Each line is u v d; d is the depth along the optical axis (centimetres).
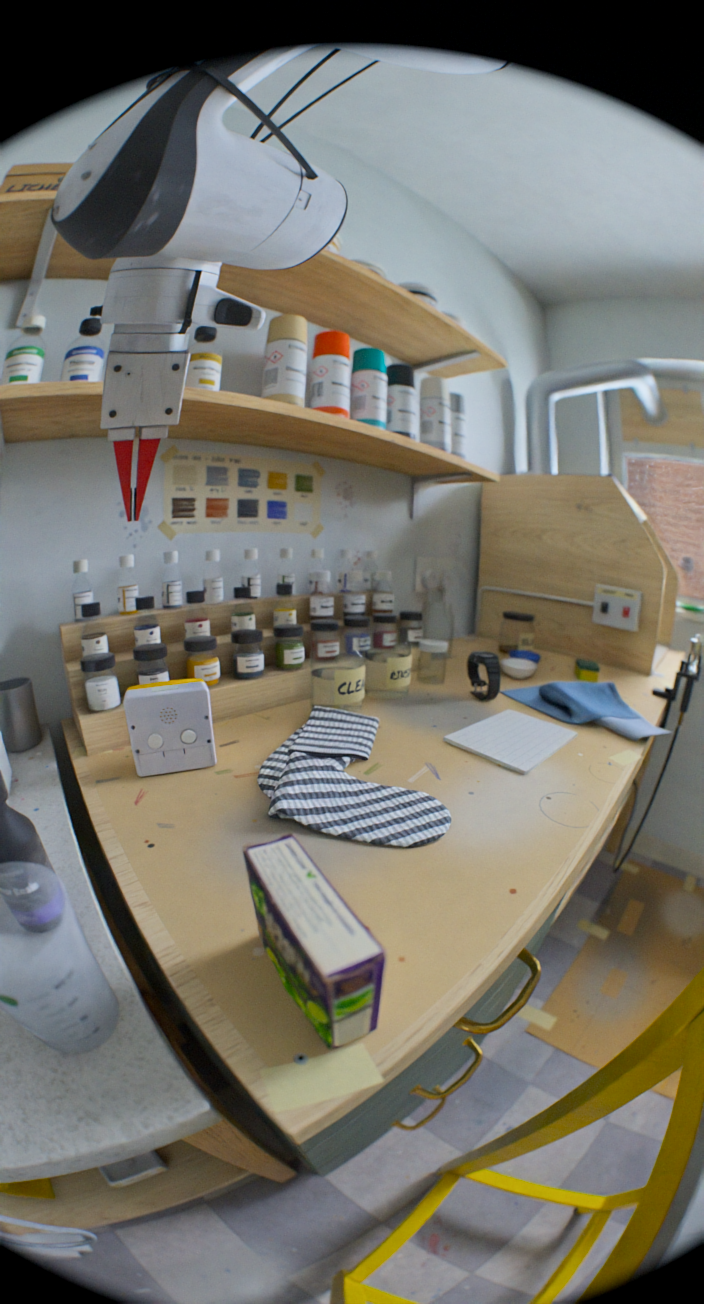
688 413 99.0
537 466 108.8
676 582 110.0
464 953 19.9
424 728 51.1
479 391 95.1
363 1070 13.1
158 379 23.1
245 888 24.8
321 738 45.9
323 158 34.9
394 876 26.5
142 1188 20.2
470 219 64.5
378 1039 14.8
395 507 85.6
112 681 41.1
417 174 45.1
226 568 64.2
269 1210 30.5
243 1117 54.4
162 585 53.3
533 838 29.9
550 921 47.0
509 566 101.5
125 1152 7.5
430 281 70.9
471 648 97.2
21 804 29.9
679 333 75.7
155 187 5.4
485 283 84.4
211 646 48.6
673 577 110.4
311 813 32.2
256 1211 29.8
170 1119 9.3
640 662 80.7
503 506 98.0
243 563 66.0
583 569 86.6
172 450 51.5
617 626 80.0
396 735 49.0
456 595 108.9
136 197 5.6
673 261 47.8
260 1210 30.2
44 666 47.9
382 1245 19.4
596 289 85.8
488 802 35.2
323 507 73.4
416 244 63.2
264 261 14.9
